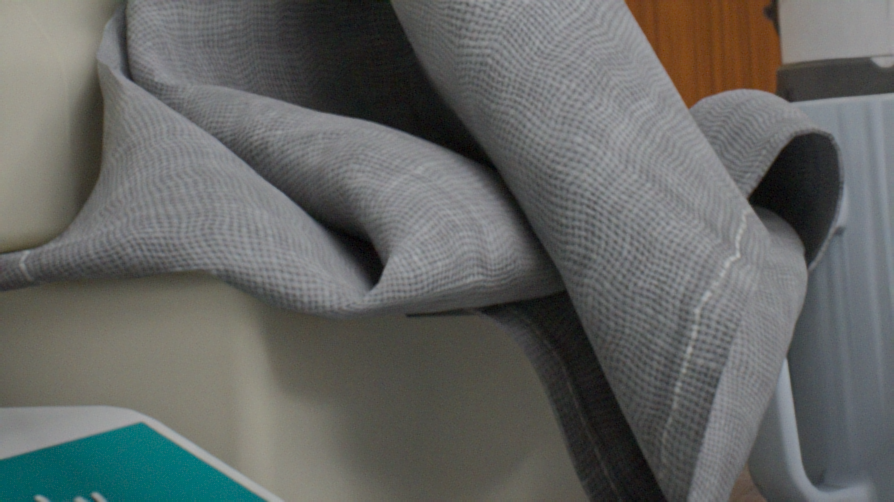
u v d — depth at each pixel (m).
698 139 0.395
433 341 0.430
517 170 0.382
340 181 0.377
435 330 0.432
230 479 0.306
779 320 0.411
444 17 0.400
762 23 2.461
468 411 0.446
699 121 0.494
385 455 0.403
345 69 0.494
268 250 0.355
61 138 0.434
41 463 0.281
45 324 0.367
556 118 0.380
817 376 0.486
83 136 0.442
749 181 0.438
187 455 0.307
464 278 0.366
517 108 0.383
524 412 0.479
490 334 0.462
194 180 0.372
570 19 0.393
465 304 0.374
